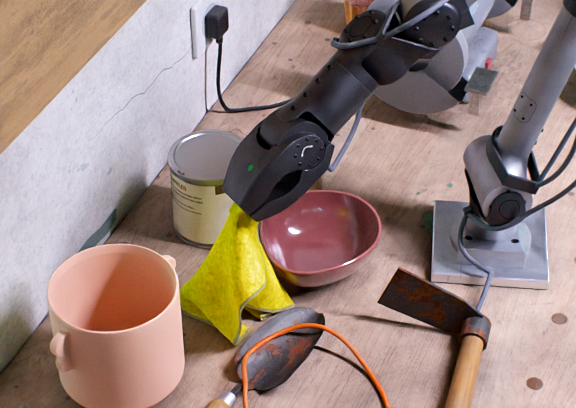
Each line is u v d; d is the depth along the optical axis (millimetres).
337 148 1999
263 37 2226
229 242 1610
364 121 2050
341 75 1565
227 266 1636
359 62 1563
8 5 1438
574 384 1640
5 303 1634
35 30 1503
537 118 1669
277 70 2155
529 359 1672
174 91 1943
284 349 1675
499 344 1692
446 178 1944
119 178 1847
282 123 1572
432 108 1989
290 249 1811
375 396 1627
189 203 1788
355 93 1569
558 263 1805
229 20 2070
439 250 1802
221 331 1688
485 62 2097
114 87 1761
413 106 2001
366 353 1681
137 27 1780
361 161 1975
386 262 1809
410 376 1651
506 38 2222
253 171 1564
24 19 1475
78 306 1637
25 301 1680
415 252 1823
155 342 1531
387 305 1707
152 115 1894
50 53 1547
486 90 1935
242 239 1596
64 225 1729
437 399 1623
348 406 1615
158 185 1935
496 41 2139
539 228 1835
